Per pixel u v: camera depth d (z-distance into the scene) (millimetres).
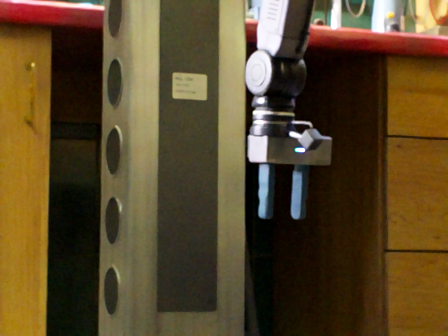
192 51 1495
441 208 2473
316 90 2730
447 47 2466
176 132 1479
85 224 2766
